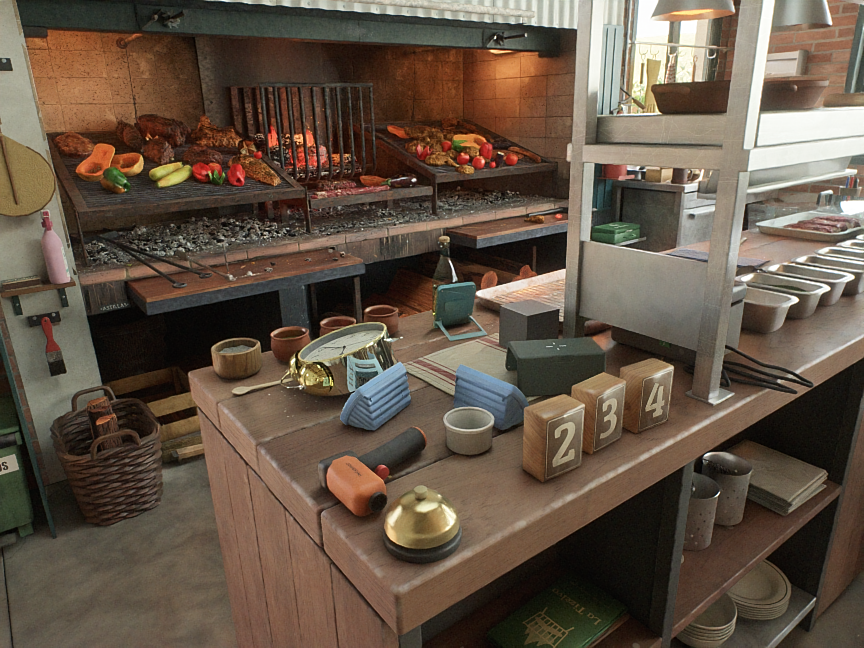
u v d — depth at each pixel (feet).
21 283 6.887
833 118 3.139
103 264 7.958
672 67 12.707
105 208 7.812
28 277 7.028
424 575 2.010
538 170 12.232
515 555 2.268
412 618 2.011
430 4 8.785
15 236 6.958
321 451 2.761
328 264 8.447
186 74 10.731
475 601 3.707
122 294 7.787
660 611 3.464
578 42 3.254
